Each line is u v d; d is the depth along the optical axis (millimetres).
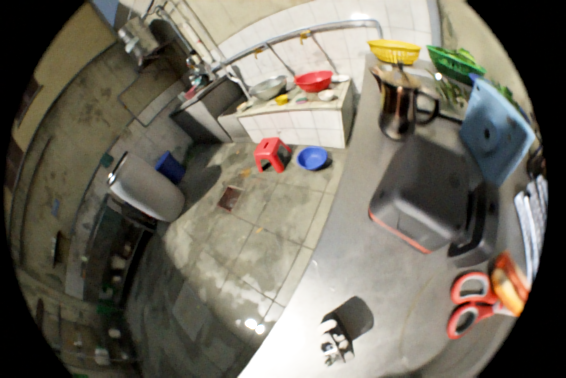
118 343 684
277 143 1236
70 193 797
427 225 78
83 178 981
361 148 206
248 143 1771
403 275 107
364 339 89
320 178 1116
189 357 671
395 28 407
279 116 1185
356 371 69
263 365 104
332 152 1196
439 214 70
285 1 554
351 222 162
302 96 1073
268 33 915
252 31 925
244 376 98
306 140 1304
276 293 815
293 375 88
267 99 1275
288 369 94
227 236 1184
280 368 97
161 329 893
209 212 1422
